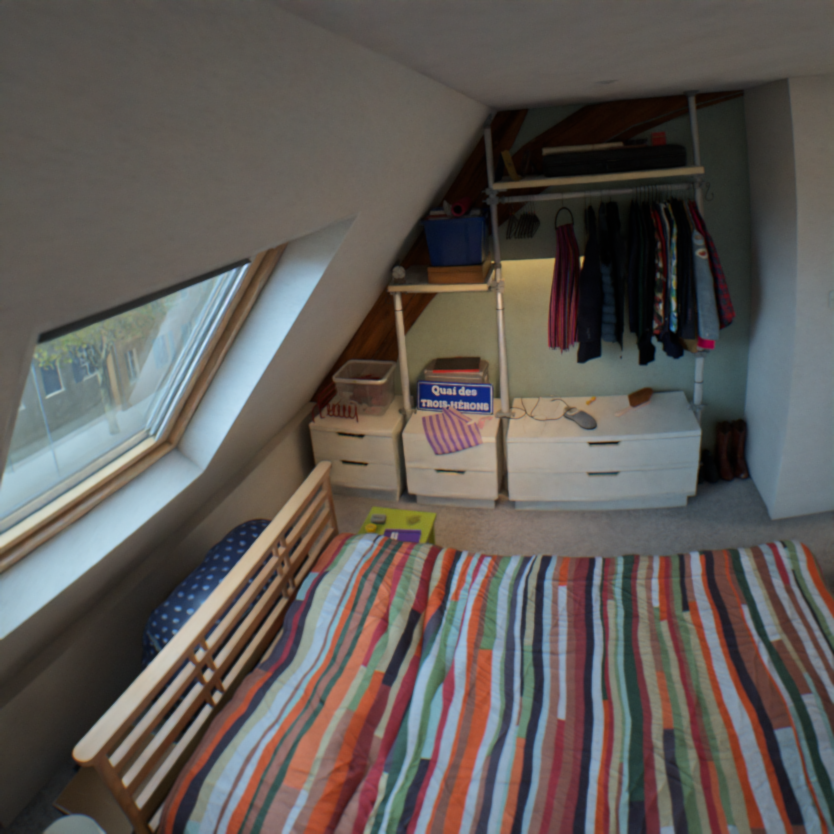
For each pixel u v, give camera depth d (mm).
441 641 1398
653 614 1364
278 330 1720
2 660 934
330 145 1082
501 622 1462
